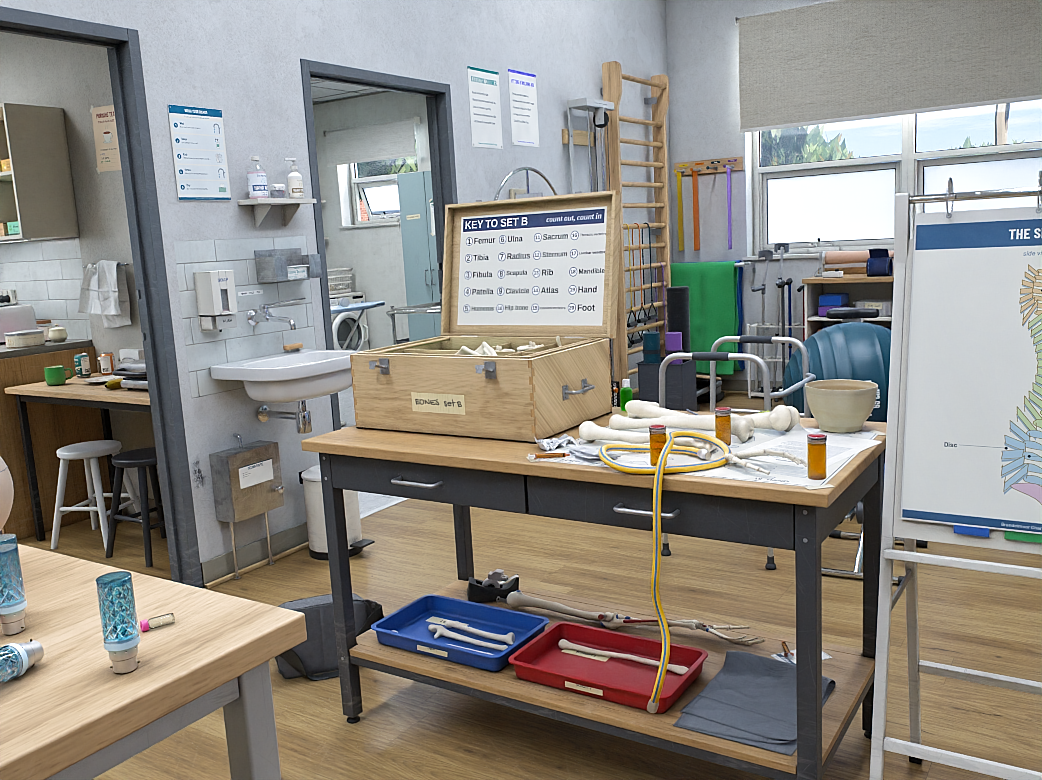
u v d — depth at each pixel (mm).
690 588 3358
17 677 892
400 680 2778
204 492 3630
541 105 5587
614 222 2514
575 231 2613
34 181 4412
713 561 3616
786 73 6534
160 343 3456
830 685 2154
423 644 2425
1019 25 5732
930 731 2341
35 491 4352
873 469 2155
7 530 4372
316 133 9132
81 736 794
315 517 3870
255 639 953
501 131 5240
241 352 3754
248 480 3670
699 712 2061
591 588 3412
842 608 3111
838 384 2245
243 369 3490
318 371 3539
